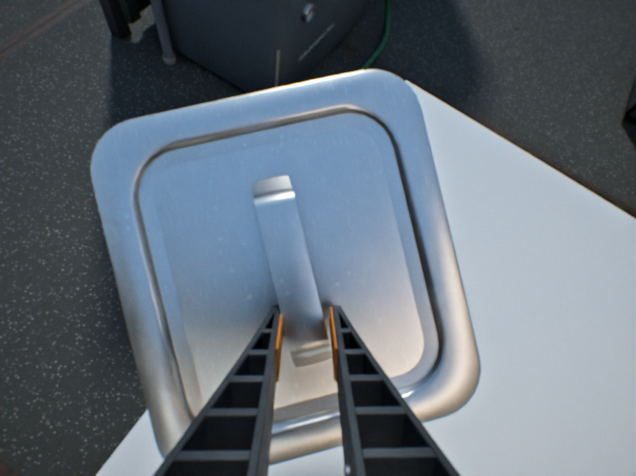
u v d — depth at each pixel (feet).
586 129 6.238
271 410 0.439
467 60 6.459
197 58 5.348
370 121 0.663
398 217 0.667
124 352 3.991
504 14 7.100
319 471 1.214
